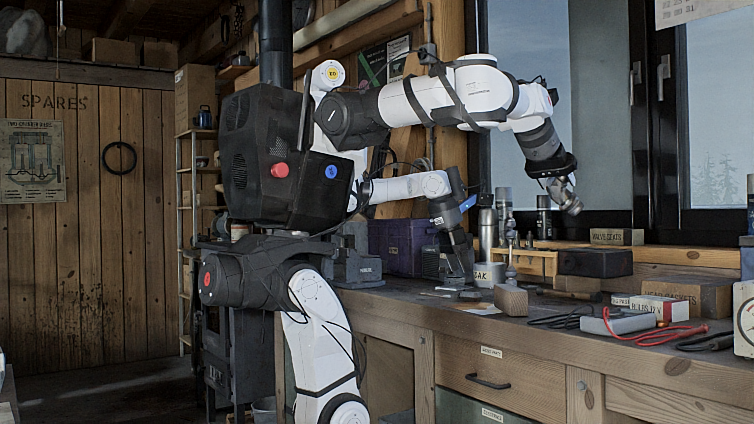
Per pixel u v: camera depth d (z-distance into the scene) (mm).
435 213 1710
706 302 1405
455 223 1703
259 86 1312
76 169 4444
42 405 3591
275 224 1407
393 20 2891
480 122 1108
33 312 4283
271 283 1364
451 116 1115
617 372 1171
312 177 1365
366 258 2120
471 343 1584
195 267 3515
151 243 4722
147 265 4704
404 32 3053
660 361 1094
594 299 1653
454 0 2631
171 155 4811
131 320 4635
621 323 1242
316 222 1398
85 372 4333
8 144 4210
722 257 1606
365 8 2945
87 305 4470
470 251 2150
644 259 1801
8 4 5254
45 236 4330
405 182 1730
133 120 4661
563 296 1743
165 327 4784
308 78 1336
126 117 4634
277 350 2636
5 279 4193
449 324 1598
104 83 4550
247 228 3193
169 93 4808
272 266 1359
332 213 1412
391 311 1826
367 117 1272
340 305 1452
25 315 4256
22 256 4251
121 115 4615
